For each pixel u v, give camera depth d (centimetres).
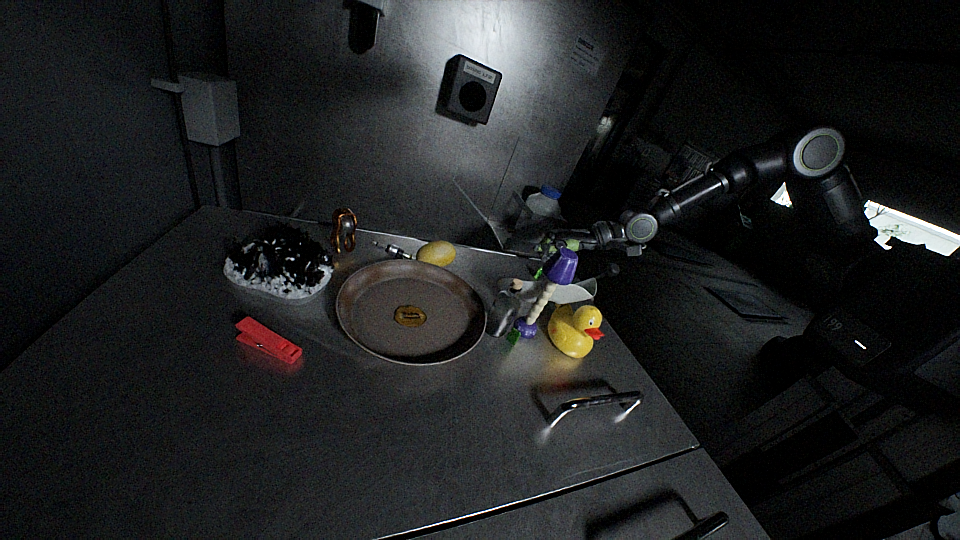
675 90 460.2
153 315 25.9
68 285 32.2
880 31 253.5
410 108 70.6
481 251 62.5
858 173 499.8
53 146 28.1
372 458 23.5
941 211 400.2
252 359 26.4
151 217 45.1
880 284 38.4
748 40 391.2
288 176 71.9
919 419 38.1
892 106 358.2
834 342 41.2
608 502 27.2
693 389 170.9
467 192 89.3
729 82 478.1
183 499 17.1
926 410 35.3
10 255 25.3
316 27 56.3
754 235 653.4
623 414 37.7
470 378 33.9
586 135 88.7
